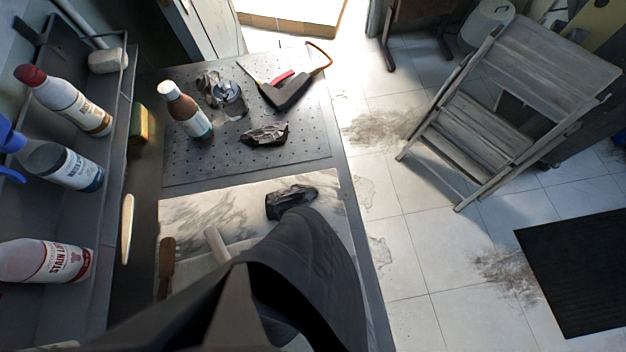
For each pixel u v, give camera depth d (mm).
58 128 489
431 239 1377
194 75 678
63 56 527
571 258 1313
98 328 389
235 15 1566
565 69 960
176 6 663
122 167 492
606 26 862
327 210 518
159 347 68
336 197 528
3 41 443
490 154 1233
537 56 995
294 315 192
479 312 1239
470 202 1363
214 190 543
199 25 822
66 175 412
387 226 1411
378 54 1892
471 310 1244
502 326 1214
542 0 1548
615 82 978
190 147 595
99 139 518
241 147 591
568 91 978
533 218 1401
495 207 1431
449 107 1275
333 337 234
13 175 351
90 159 501
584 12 861
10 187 393
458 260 1332
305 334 181
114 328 70
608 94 897
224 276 101
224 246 482
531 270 1303
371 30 1895
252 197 534
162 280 448
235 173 566
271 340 362
